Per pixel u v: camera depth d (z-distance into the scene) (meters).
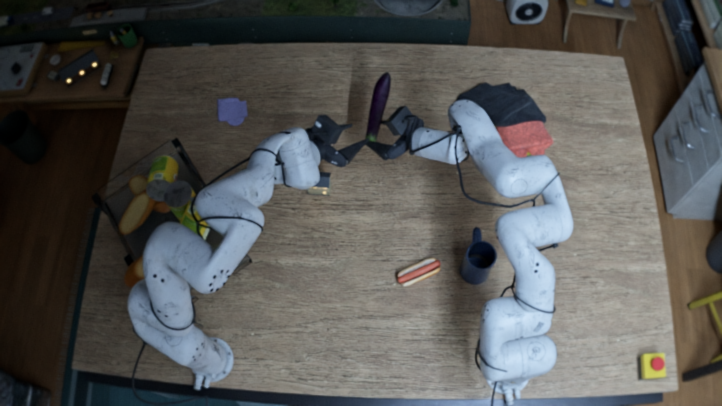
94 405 2.273
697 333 2.291
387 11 2.039
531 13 2.973
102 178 2.763
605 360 1.468
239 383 1.492
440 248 1.633
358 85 1.886
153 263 1.072
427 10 2.064
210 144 1.815
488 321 1.161
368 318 1.556
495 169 1.198
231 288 1.608
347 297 1.584
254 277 1.619
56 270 2.558
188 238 1.072
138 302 1.172
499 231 1.145
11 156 2.861
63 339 2.410
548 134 1.709
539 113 1.764
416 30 2.067
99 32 2.136
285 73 1.922
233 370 1.507
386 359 1.506
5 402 1.946
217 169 1.774
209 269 1.035
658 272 1.565
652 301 1.530
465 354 1.501
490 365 1.183
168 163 1.456
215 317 1.573
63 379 2.328
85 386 2.310
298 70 1.924
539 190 1.192
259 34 2.141
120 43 2.154
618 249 1.604
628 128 1.779
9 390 1.965
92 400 2.283
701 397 2.165
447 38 2.093
